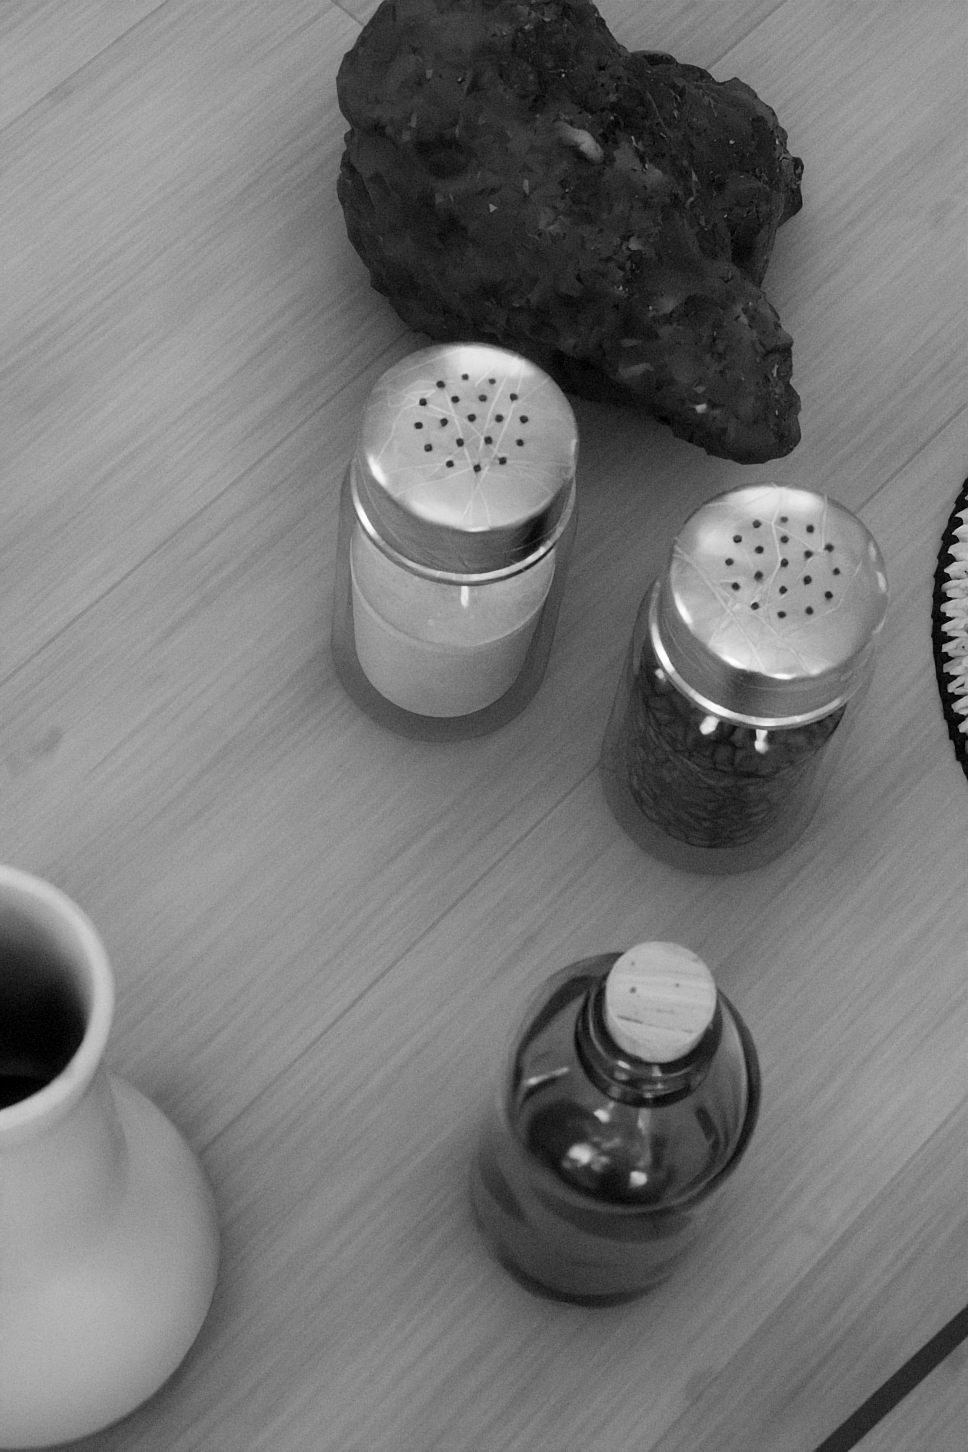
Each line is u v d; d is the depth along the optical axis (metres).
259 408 0.557
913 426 0.565
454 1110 0.500
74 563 0.540
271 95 0.588
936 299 0.578
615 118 0.517
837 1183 0.500
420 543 0.468
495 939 0.514
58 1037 0.413
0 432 0.551
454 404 0.466
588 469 0.556
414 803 0.524
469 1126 0.499
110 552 0.541
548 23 0.517
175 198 0.576
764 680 0.455
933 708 0.540
